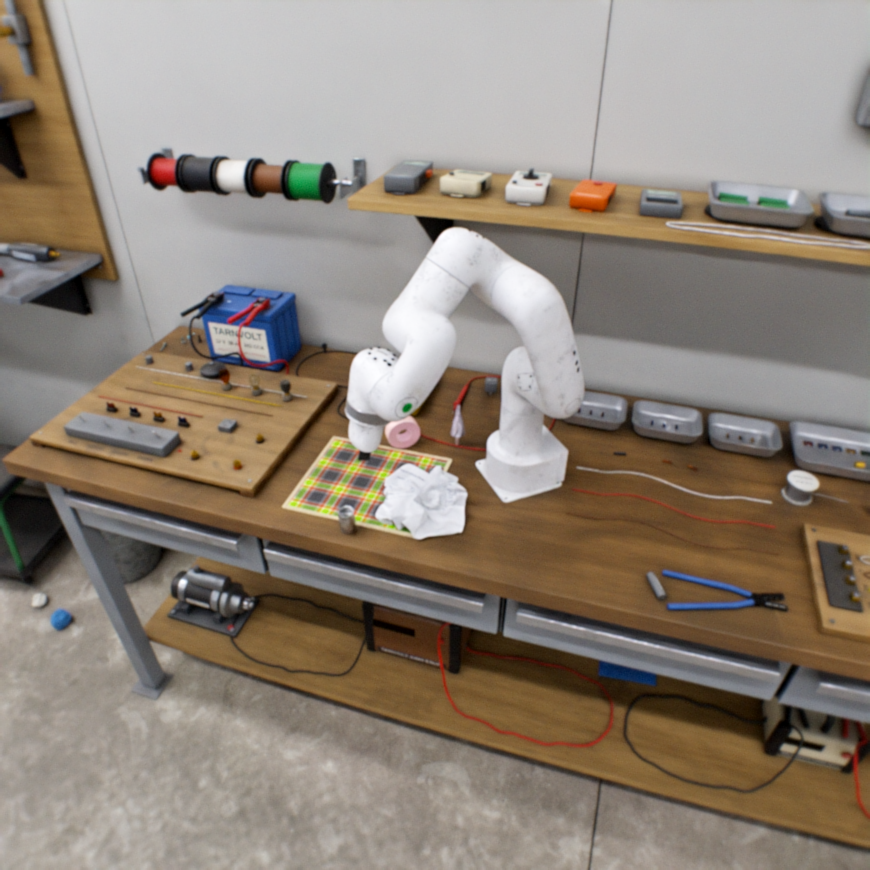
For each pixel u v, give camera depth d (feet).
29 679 6.299
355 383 3.214
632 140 4.011
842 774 4.834
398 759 5.680
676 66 3.703
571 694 5.467
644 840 5.093
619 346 4.848
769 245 3.334
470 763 5.645
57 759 5.642
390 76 4.234
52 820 5.210
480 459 4.391
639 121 3.936
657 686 5.511
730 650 3.471
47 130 5.213
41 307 6.547
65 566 7.524
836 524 3.847
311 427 4.703
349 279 5.237
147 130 5.008
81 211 5.594
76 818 5.230
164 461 4.271
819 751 4.773
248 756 5.699
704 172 3.986
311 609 6.220
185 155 4.687
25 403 7.588
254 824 5.225
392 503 3.930
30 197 5.679
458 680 5.591
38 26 4.695
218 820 5.247
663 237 3.484
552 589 3.484
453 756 5.698
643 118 3.919
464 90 4.146
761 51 3.525
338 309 5.437
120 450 4.371
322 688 5.535
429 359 3.021
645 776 4.884
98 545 5.105
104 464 4.375
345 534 3.831
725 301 4.407
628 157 4.076
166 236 5.546
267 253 5.333
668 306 4.554
